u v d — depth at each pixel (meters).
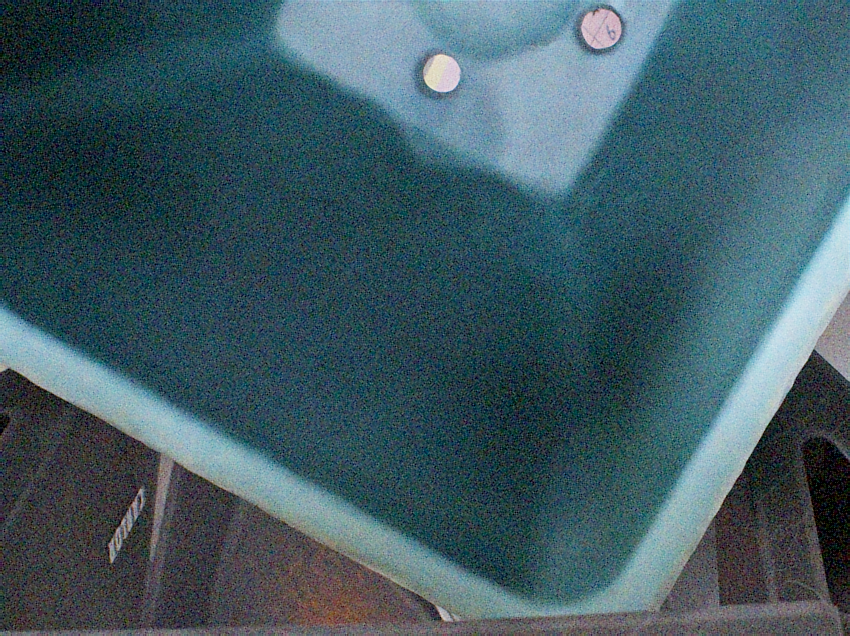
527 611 0.116
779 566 0.113
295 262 0.153
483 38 0.184
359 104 0.186
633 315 0.163
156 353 0.117
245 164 0.165
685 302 0.144
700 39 0.179
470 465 0.133
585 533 0.128
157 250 0.135
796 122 0.138
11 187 0.129
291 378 0.128
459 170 0.187
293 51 0.185
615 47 0.187
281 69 0.183
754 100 0.158
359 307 0.152
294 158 0.172
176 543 0.670
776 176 0.134
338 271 0.157
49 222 0.127
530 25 0.185
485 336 0.163
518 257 0.181
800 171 0.126
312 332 0.139
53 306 0.114
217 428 0.112
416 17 0.185
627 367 0.154
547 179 0.191
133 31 0.161
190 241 0.142
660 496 0.117
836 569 0.132
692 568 0.377
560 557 0.124
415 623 0.080
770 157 0.141
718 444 0.113
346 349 0.140
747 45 0.167
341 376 0.134
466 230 0.180
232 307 0.134
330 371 0.134
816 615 0.082
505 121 0.189
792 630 0.081
